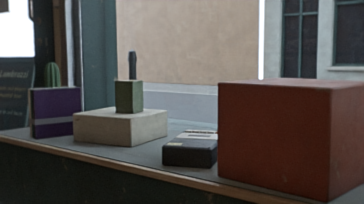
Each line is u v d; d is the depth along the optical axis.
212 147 1.205
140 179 1.239
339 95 0.907
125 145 1.481
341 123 0.925
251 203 1.005
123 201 1.295
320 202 0.919
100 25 2.201
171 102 7.947
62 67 2.106
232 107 1.059
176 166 1.222
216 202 1.071
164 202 1.186
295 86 0.939
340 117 0.919
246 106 1.030
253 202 1.002
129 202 1.279
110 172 1.321
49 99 1.642
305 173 0.938
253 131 1.023
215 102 7.891
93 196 1.387
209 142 1.260
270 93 0.981
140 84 1.605
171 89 10.890
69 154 1.428
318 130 0.908
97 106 2.223
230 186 1.045
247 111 1.029
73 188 1.453
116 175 1.305
